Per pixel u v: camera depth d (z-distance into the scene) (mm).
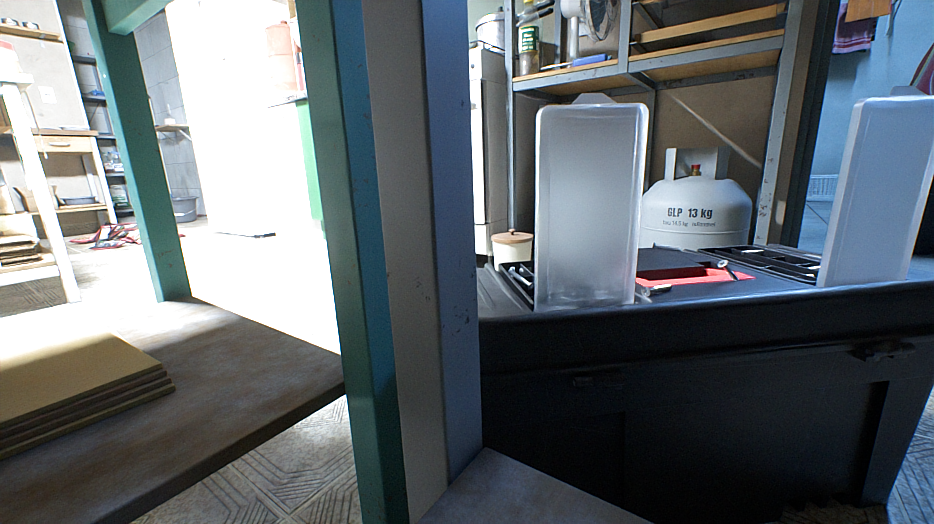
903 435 471
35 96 3031
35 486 307
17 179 3003
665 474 441
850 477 495
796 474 481
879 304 415
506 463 310
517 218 1769
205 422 377
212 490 574
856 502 501
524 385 375
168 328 614
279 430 381
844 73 3448
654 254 585
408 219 262
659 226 1354
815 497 509
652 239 1387
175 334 589
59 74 3121
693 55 1129
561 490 282
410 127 243
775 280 445
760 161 1478
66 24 4228
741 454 447
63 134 2865
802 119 1470
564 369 375
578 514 263
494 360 373
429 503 320
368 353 393
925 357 430
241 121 2510
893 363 426
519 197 1762
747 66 1364
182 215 3787
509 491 283
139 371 426
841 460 484
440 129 246
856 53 3380
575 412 391
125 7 582
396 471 447
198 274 1825
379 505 446
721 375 401
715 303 394
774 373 409
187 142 4400
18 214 1543
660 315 386
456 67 252
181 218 3790
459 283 282
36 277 1376
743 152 1502
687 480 448
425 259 261
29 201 2854
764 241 1125
